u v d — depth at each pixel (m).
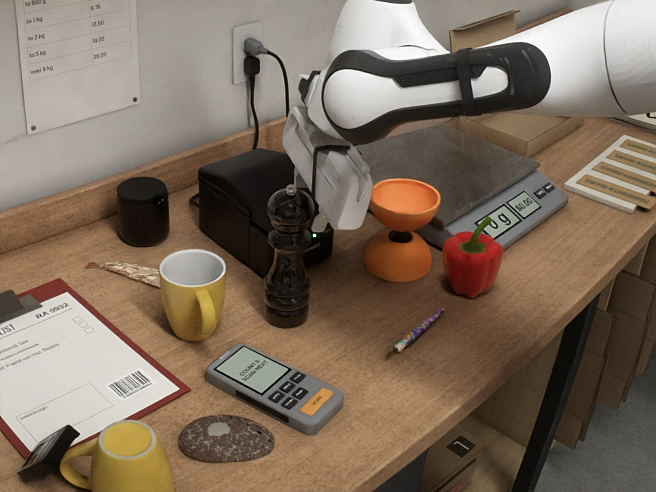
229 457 0.776
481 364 0.905
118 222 1.290
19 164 1.219
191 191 1.393
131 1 1.283
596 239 1.160
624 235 1.160
